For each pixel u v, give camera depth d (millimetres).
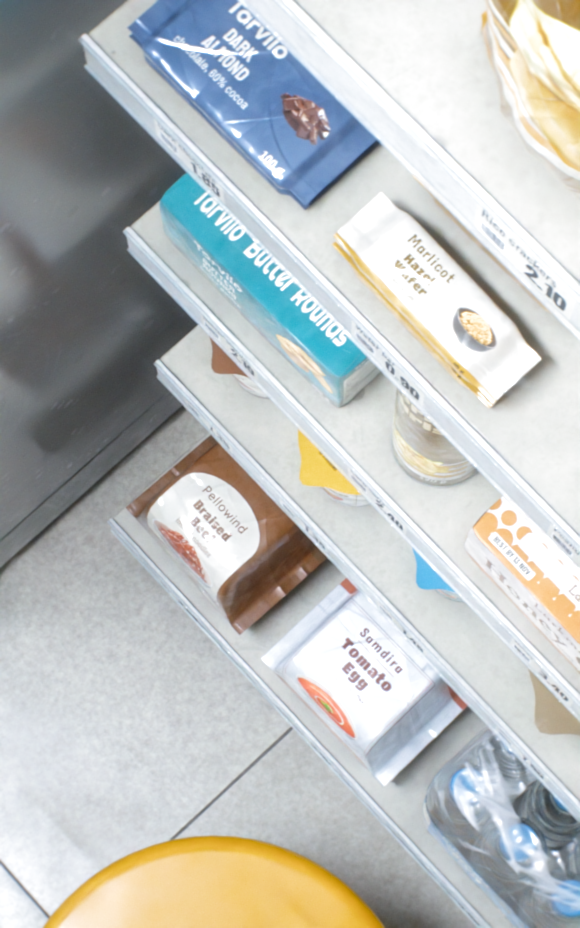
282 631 2240
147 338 2144
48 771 2345
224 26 1340
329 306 1344
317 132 1324
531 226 992
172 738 2353
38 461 2185
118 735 2354
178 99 1354
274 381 1636
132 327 2085
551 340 1313
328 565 2257
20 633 2383
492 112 1006
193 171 1372
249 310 1616
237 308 1644
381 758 2118
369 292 1321
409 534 1631
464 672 1906
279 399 1658
